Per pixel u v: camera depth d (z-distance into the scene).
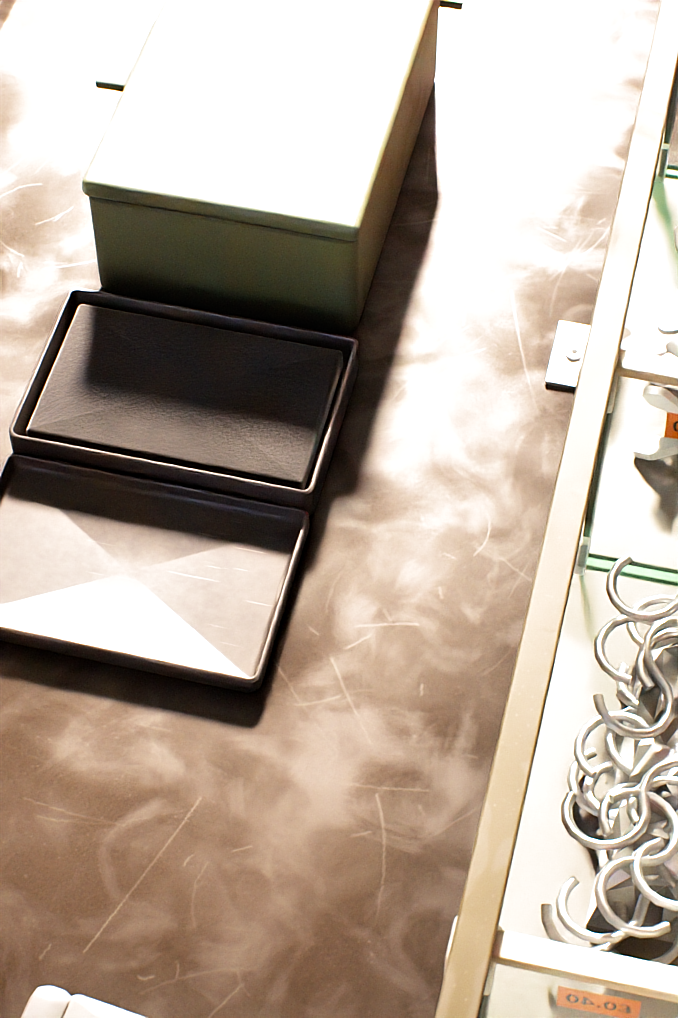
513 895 0.612
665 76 0.664
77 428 0.710
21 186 0.800
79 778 0.644
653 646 0.628
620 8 0.863
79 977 0.604
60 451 0.705
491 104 0.827
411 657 0.671
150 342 0.733
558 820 0.627
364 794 0.641
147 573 0.687
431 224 0.787
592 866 0.617
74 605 0.680
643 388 0.728
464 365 0.745
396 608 0.682
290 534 0.697
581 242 0.782
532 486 0.712
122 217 0.730
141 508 0.703
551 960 0.487
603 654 0.640
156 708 0.660
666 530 0.691
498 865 0.497
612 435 0.716
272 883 0.623
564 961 0.486
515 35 0.853
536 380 0.741
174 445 0.706
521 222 0.788
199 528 0.698
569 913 0.608
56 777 0.644
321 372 0.725
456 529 0.702
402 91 0.749
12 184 0.801
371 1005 0.599
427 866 0.626
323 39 0.764
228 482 0.696
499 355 0.748
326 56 0.758
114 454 0.701
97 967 0.606
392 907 0.618
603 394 0.585
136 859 0.627
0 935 0.612
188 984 0.603
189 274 0.746
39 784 0.643
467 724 0.656
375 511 0.706
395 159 0.766
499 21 0.858
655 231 0.774
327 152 0.728
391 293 0.766
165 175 0.721
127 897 0.620
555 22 0.858
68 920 0.615
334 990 0.602
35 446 0.706
